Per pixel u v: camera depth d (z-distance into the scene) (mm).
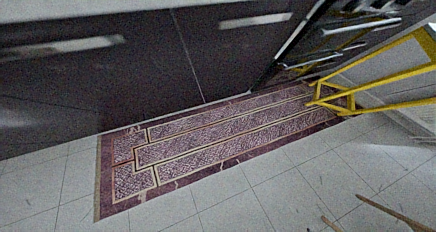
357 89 641
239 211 639
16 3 135
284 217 630
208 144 828
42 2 140
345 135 898
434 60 421
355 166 779
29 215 608
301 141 863
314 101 915
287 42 453
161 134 858
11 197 646
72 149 790
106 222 602
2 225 586
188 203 652
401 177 751
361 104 1067
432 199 692
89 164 744
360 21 418
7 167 723
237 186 701
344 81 1169
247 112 982
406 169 777
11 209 619
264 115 970
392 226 622
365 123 960
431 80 752
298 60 590
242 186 702
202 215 626
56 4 145
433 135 840
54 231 579
